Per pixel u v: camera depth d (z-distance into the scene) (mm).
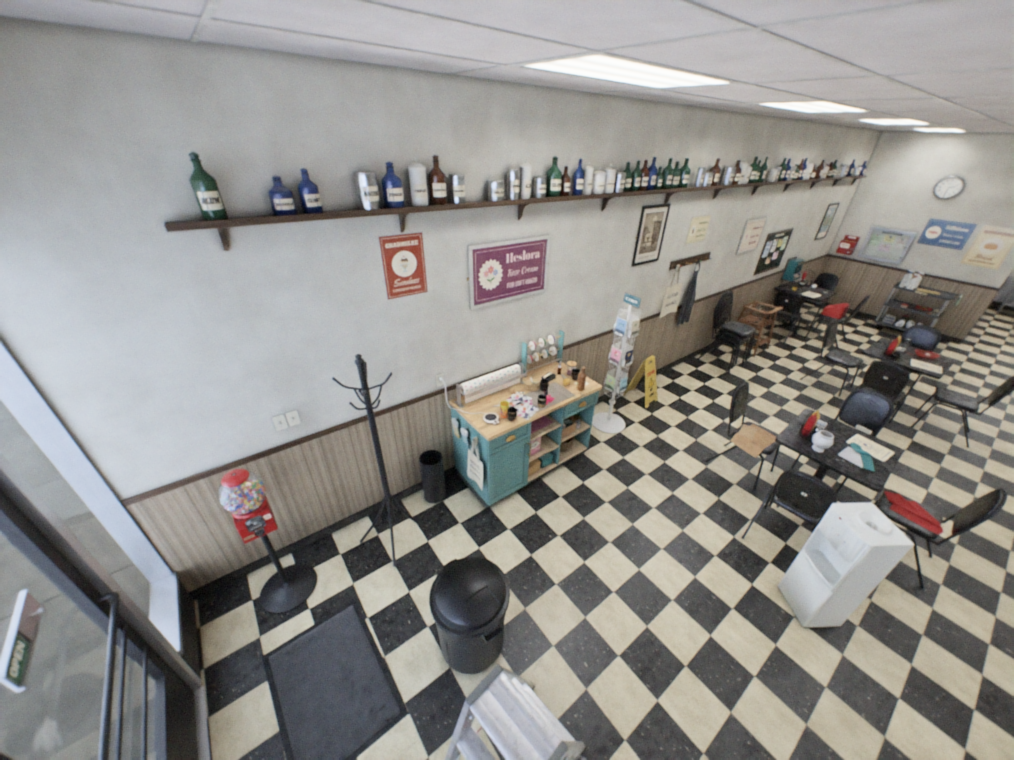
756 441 3801
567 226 3425
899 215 7121
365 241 2454
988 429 4888
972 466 4299
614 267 4066
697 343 6122
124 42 1566
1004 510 3784
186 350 2134
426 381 3222
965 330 6907
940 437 4716
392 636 2650
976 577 3175
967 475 4176
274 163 2016
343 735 2203
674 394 5306
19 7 1264
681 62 1698
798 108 3559
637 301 3853
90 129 1608
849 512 2494
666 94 2898
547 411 3378
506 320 3468
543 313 3717
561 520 3500
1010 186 6075
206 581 2796
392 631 2676
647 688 2451
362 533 3314
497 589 2324
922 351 4934
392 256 2596
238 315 2211
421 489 3741
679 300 5195
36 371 1817
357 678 2434
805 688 2482
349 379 2795
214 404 2334
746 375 5812
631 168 3593
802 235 6839
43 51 1462
